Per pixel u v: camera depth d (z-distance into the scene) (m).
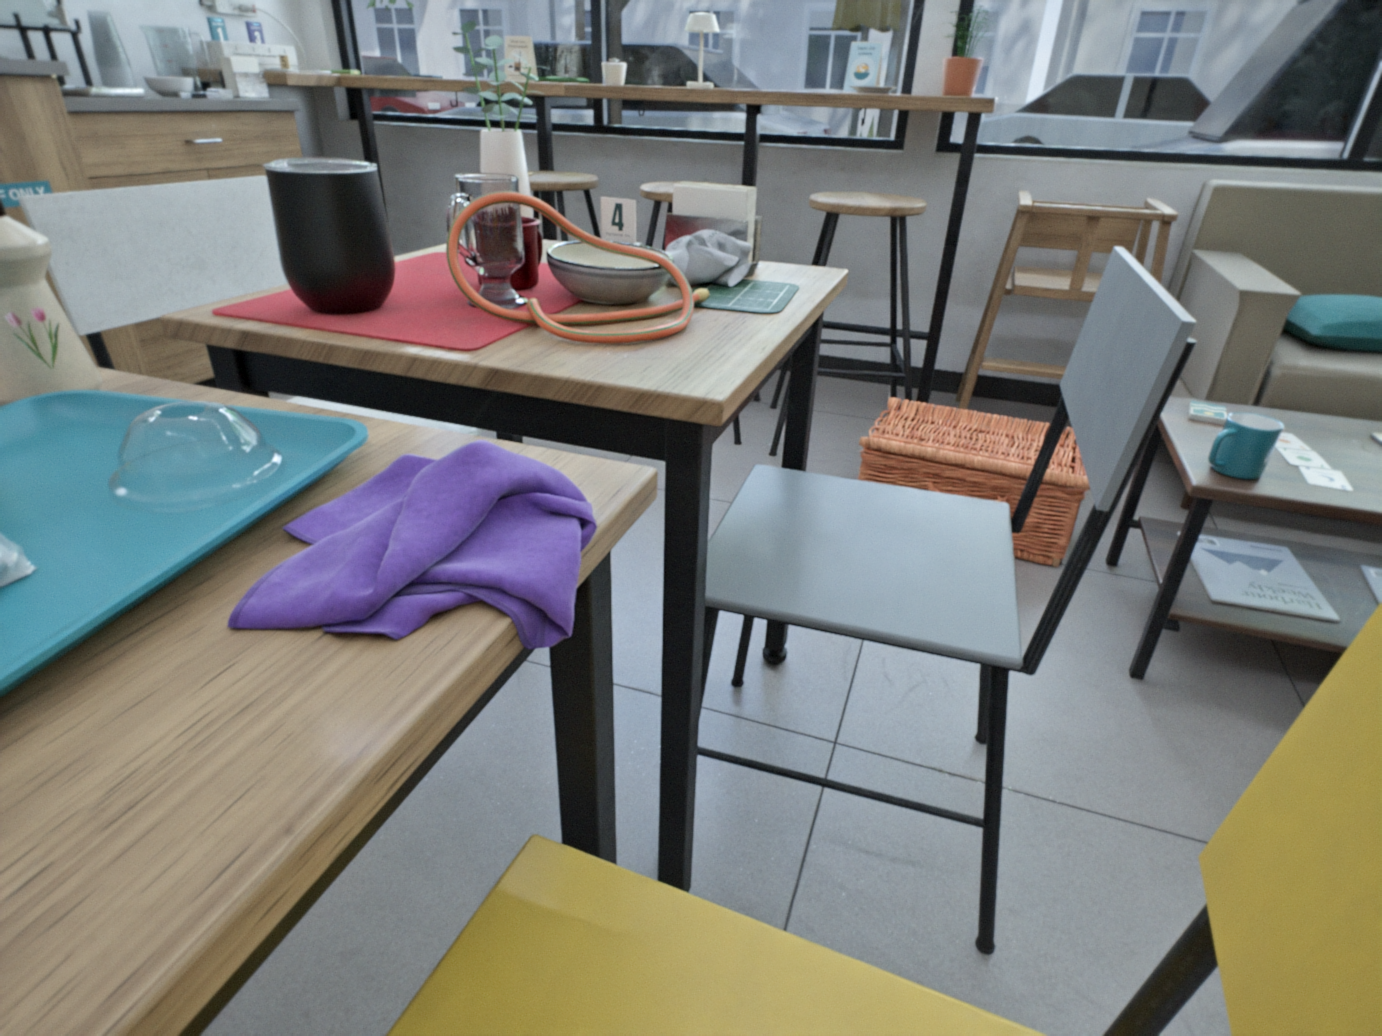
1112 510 0.765
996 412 2.837
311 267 0.840
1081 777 1.314
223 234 1.315
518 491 0.470
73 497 0.492
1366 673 0.319
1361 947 0.273
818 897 1.102
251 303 0.918
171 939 0.247
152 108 2.241
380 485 0.517
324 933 1.035
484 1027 0.501
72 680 0.350
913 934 1.059
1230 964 0.347
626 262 1.059
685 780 0.959
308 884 0.289
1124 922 1.085
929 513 1.137
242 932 0.262
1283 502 1.305
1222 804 1.274
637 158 3.015
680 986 0.527
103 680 0.350
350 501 0.500
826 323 2.730
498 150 1.195
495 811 1.215
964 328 2.892
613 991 0.523
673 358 0.795
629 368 0.762
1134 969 1.027
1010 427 2.094
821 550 1.035
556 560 0.430
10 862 0.270
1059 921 1.083
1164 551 1.693
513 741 1.345
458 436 0.603
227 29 2.940
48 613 0.387
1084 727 1.419
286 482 0.477
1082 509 2.180
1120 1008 0.983
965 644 0.867
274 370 0.900
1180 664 1.588
